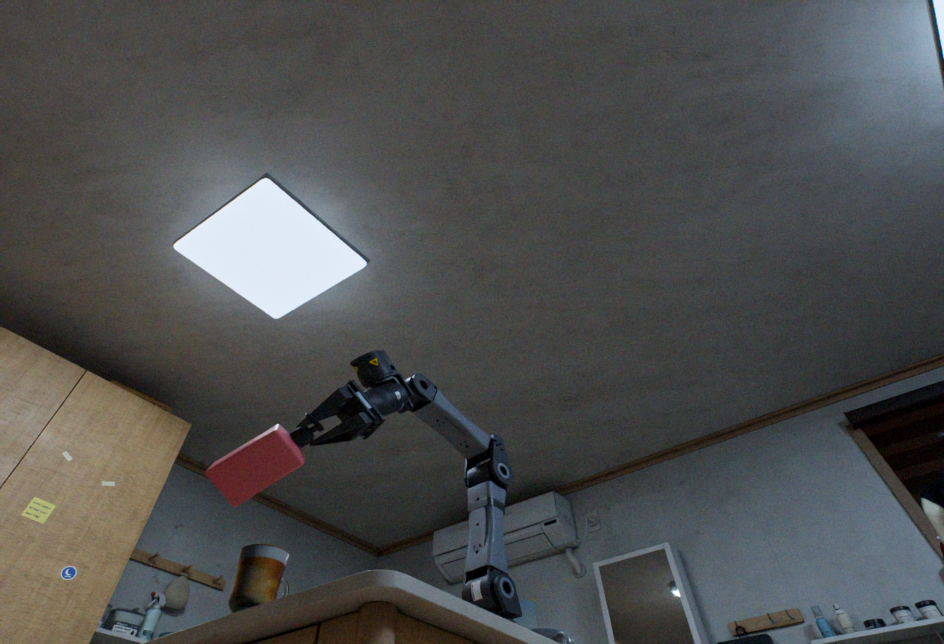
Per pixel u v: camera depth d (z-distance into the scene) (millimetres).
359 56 1697
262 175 1963
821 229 2159
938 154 1951
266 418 2910
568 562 3106
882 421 2598
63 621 1843
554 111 1824
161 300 2348
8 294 2311
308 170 1953
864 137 1902
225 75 1728
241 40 1660
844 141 1911
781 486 2724
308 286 2220
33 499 1953
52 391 2193
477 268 2262
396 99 1789
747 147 1920
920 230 2171
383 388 1064
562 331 2514
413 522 3705
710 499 2883
